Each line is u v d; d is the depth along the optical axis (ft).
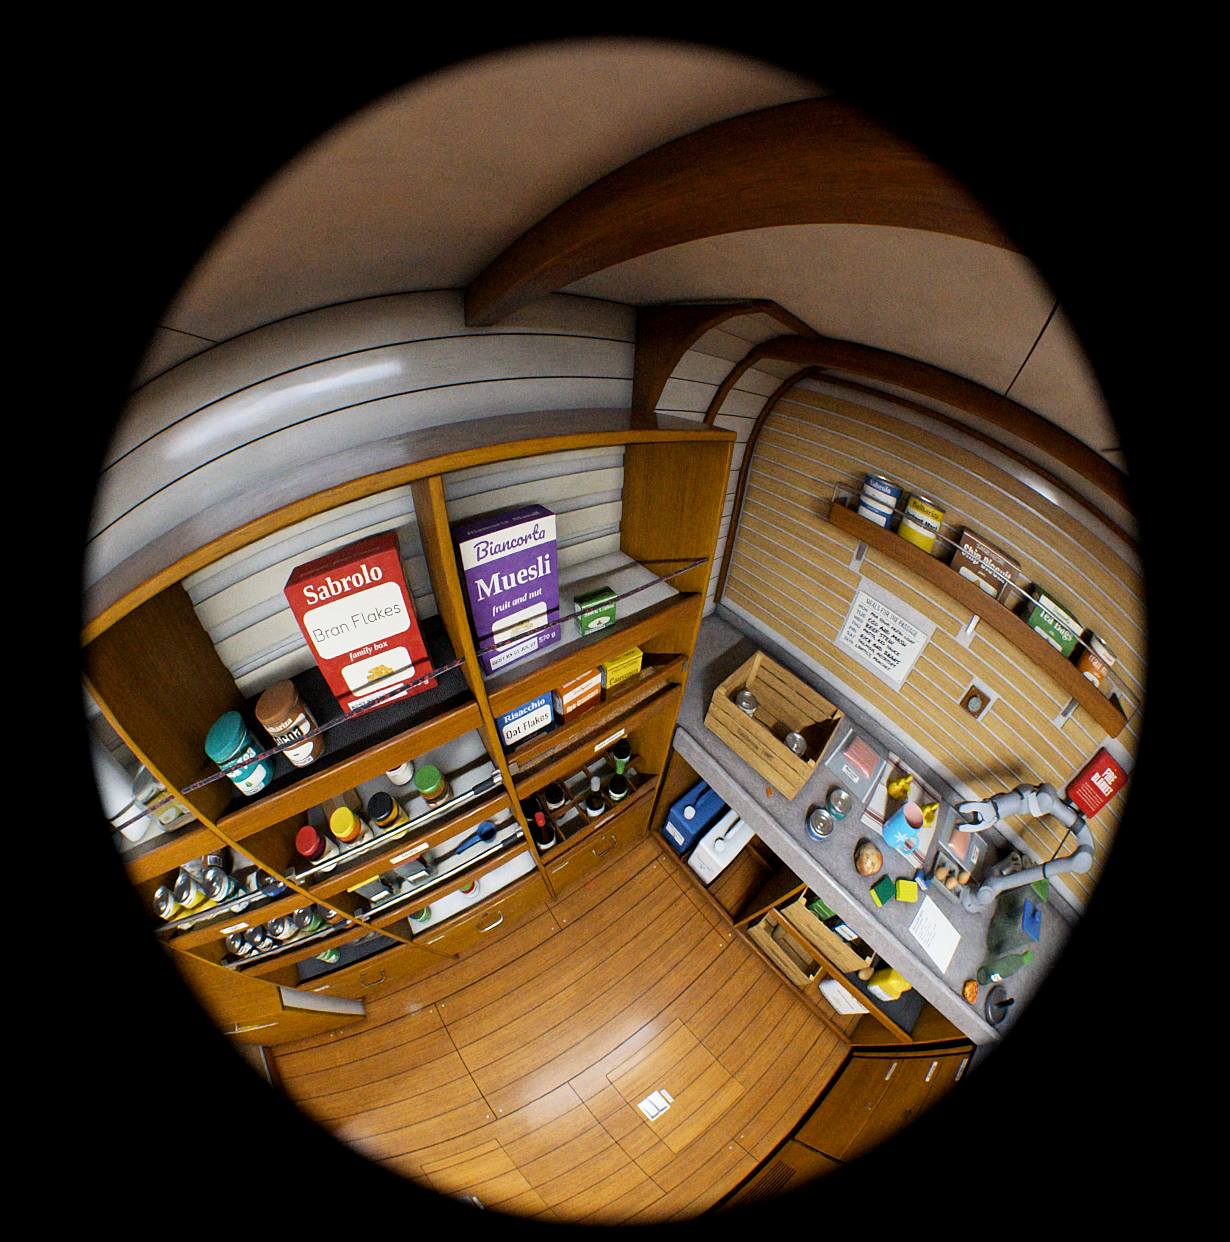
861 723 3.803
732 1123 1.939
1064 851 1.257
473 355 1.806
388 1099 1.704
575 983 3.711
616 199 0.547
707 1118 2.061
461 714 1.754
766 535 4.338
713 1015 3.311
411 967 3.011
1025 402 0.840
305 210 0.305
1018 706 1.960
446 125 0.244
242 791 1.124
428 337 1.565
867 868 2.337
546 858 3.484
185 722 0.892
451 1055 2.560
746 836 4.706
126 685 0.487
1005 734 2.115
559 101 0.240
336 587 1.351
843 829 2.800
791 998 3.331
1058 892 1.192
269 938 1.498
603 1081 2.582
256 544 1.388
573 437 1.390
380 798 1.977
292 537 1.579
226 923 0.990
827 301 1.178
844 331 1.564
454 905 3.205
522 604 2.033
